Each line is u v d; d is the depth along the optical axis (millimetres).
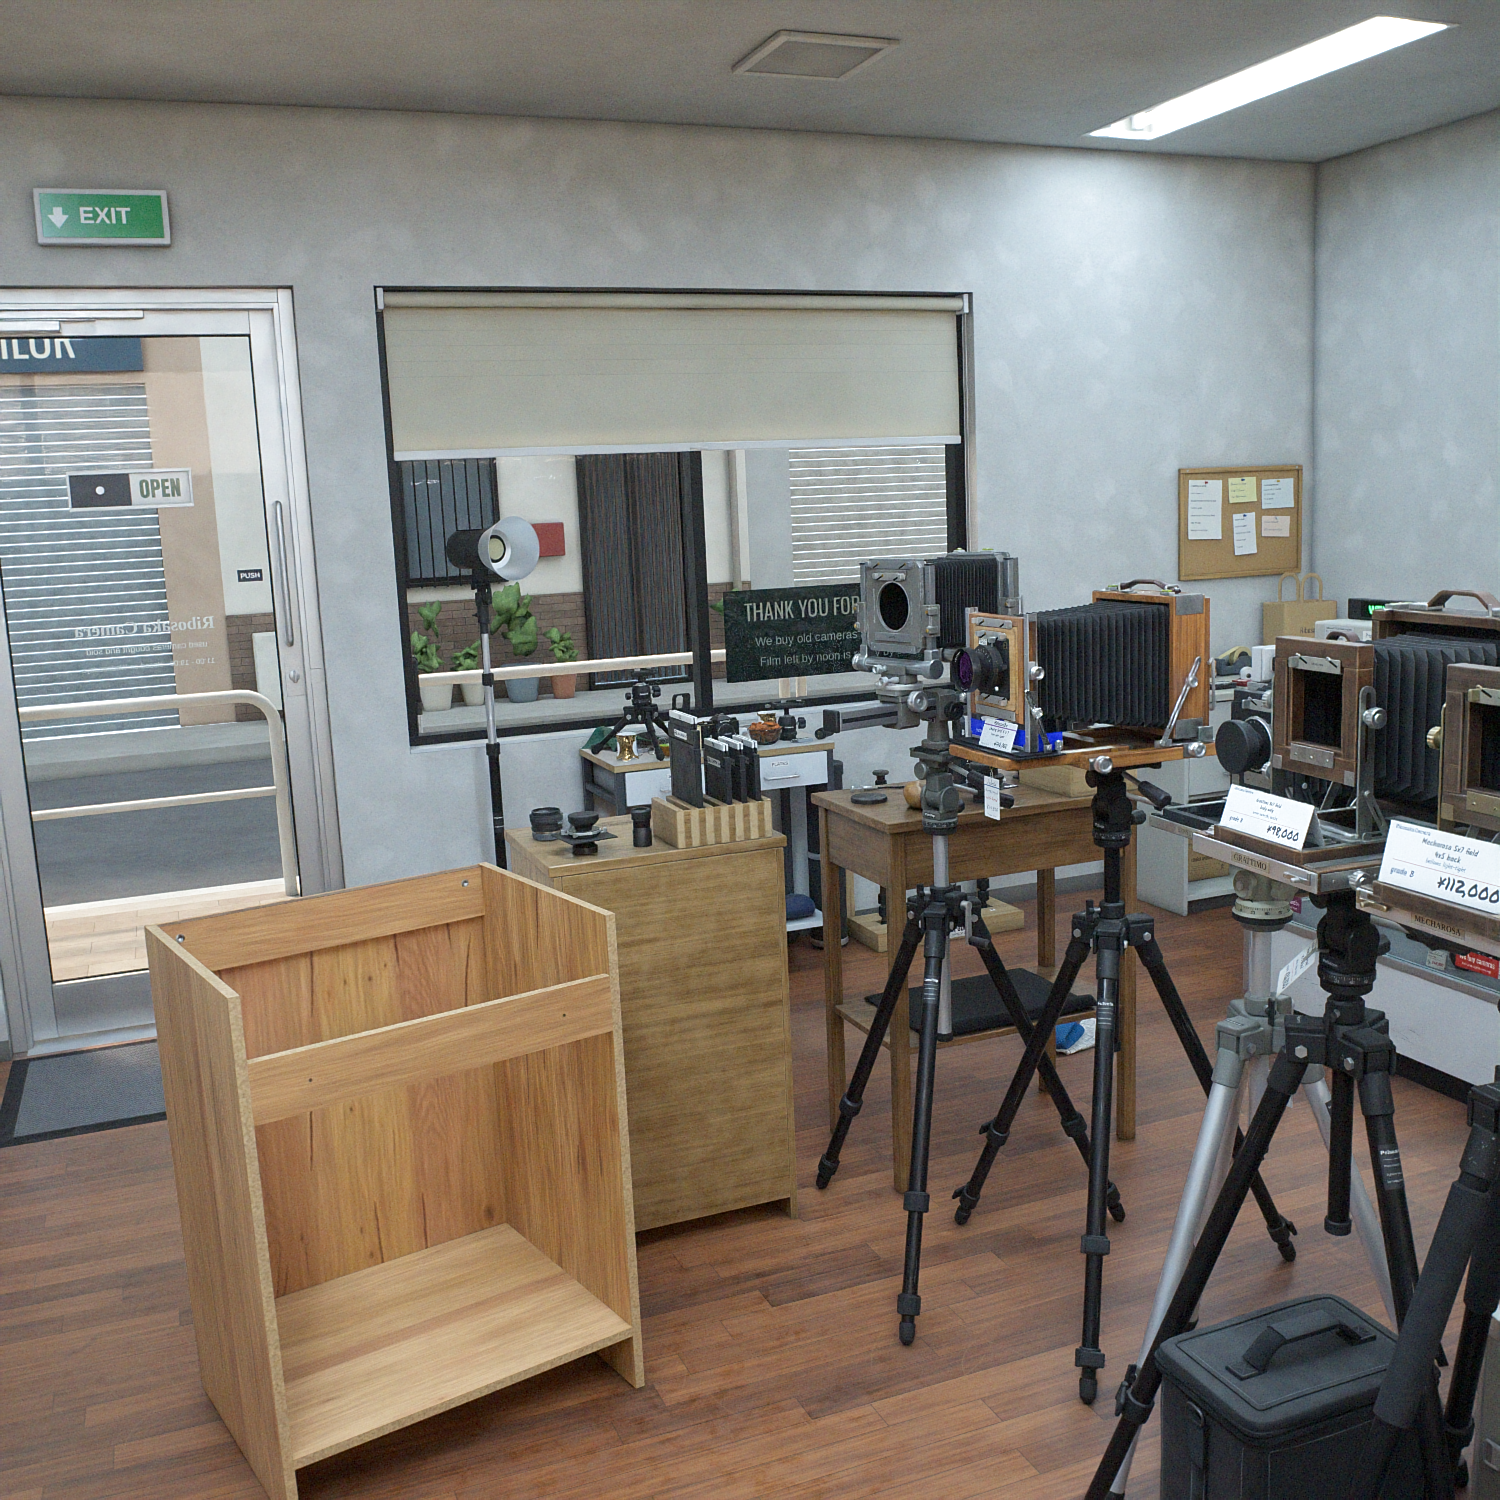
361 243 4139
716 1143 2915
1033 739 2342
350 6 3254
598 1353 2538
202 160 3955
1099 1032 2475
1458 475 4879
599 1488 2190
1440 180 4810
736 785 2866
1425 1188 2997
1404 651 1639
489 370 4377
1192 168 5121
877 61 3864
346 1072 2081
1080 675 2378
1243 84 4309
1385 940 1810
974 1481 2168
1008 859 3080
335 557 4233
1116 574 5235
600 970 2339
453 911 2646
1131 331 5120
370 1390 2265
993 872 3071
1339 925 1723
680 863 2802
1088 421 5105
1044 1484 2153
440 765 4431
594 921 2334
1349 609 3765
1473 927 1356
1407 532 5108
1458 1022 3354
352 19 3341
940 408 4947
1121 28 3655
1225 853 1724
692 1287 2756
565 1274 2595
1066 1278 2726
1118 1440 1929
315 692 4324
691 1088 2877
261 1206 2030
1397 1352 1489
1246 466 5366
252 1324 2117
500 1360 2334
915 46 3746
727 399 4664
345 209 4110
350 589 4262
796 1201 3002
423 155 4167
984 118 4502
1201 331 5228
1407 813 1791
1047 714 2372
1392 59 3994
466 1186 2743
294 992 2511
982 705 2458
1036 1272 2753
